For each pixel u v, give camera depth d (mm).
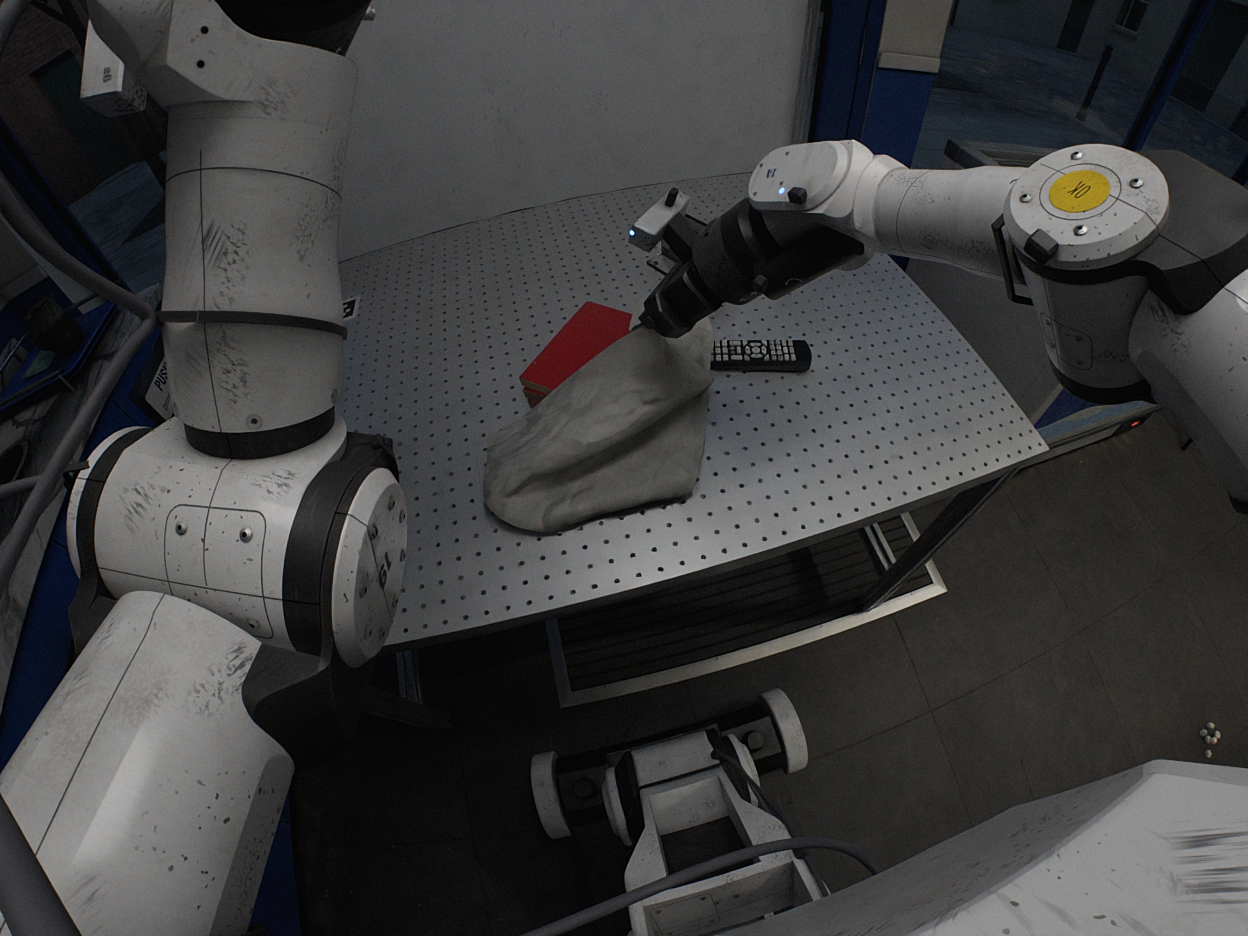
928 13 827
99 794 77
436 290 896
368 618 166
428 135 845
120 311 841
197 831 91
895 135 1114
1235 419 111
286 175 123
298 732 138
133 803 81
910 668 1168
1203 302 119
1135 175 133
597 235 953
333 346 170
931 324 768
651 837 426
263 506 144
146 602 123
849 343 748
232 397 141
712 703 1178
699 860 430
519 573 578
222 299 127
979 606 1233
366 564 159
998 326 1127
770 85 907
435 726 1089
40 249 76
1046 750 982
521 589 567
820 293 819
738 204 425
